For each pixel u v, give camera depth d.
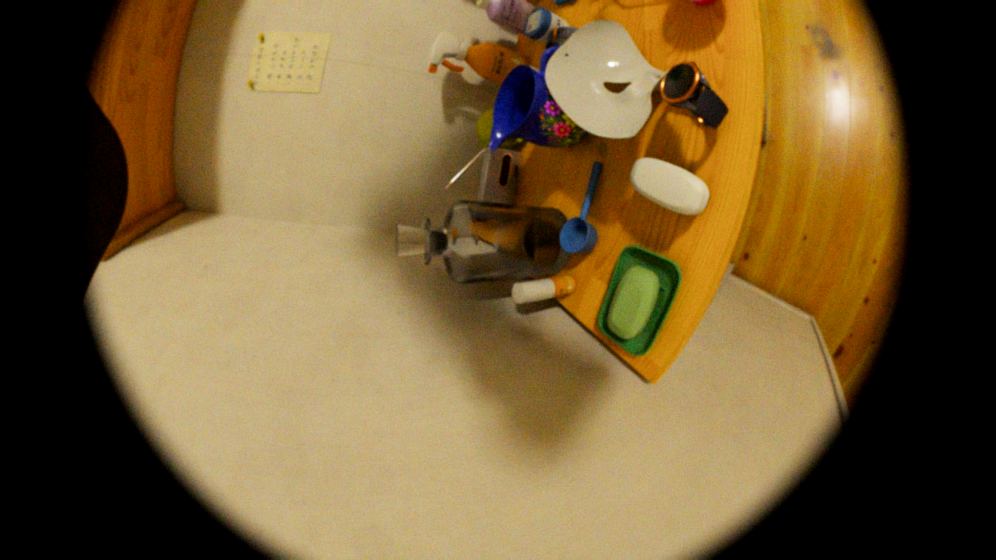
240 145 0.326
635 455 0.115
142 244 0.122
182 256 0.172
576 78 0.261
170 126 0.205
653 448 0.118
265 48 0.296
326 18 0.340
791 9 0.268
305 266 0.309
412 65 0.455
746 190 0.141
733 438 0.091
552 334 0.304
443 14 0.444
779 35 0.357
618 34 0.246
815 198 0.319
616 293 0.232
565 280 0.323
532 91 0.348
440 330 0.277
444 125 0.524
